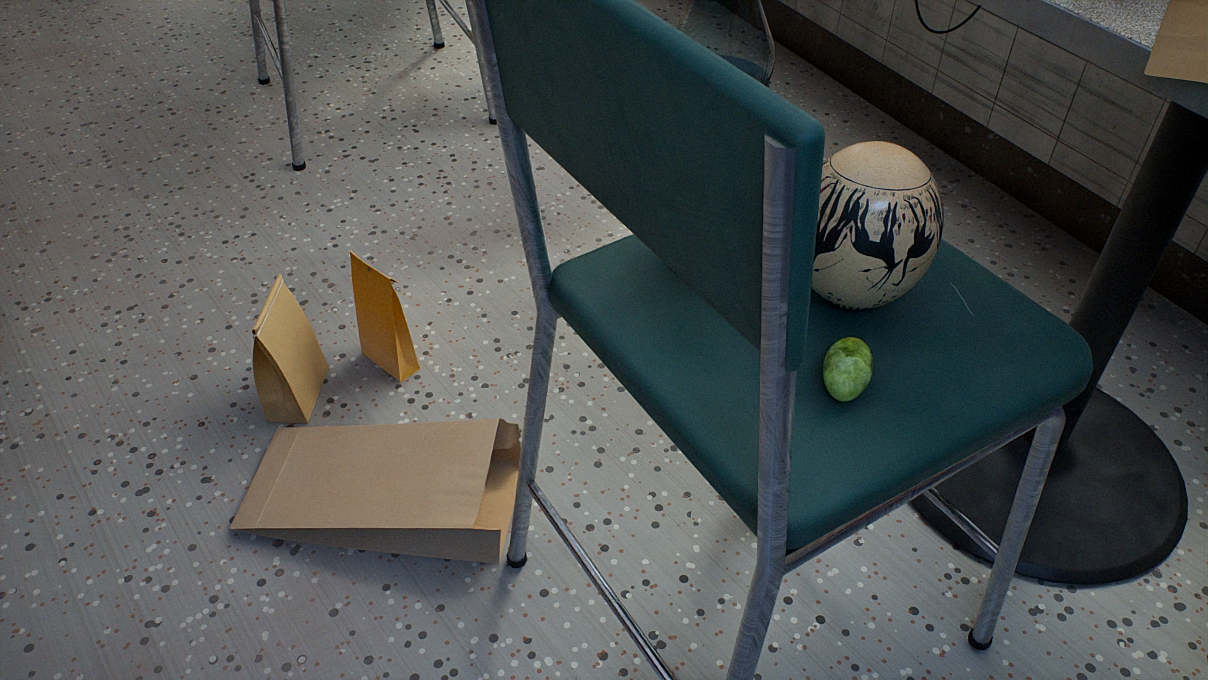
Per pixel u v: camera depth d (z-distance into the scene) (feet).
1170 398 4.685
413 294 5.312
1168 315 5.136
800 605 3.857
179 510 4.230
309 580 3.961
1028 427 2.679
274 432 4.565
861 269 2.528
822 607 3.850
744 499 2.331
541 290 2.953
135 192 6.075
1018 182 5.884
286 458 4.360
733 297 1.810
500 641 3.750
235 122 6.709
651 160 1.851
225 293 5.331
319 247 5.636
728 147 1.576
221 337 5.063
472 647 3.732
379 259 5.547
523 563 3.991
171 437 4.547
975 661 3.673
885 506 2.463
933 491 3.558
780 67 7.252
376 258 5.554
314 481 4.243
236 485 4.331
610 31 1.756
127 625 3.814
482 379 4.818
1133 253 3.438
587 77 1.935
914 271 2.556
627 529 4.137
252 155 6.389
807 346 2.695
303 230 5.762
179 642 3.757
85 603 3.889
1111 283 3.556
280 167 6.278
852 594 3.893
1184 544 4.059
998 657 3.684
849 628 3.780
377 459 4.269
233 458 4.448
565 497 4.267
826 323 2.765
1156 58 2.155
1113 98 5.115
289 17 7.969
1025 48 5.506
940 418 2.490
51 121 6.739
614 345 2.717
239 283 5.395
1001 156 5.934
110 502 4.265
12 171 6.266
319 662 3.690
